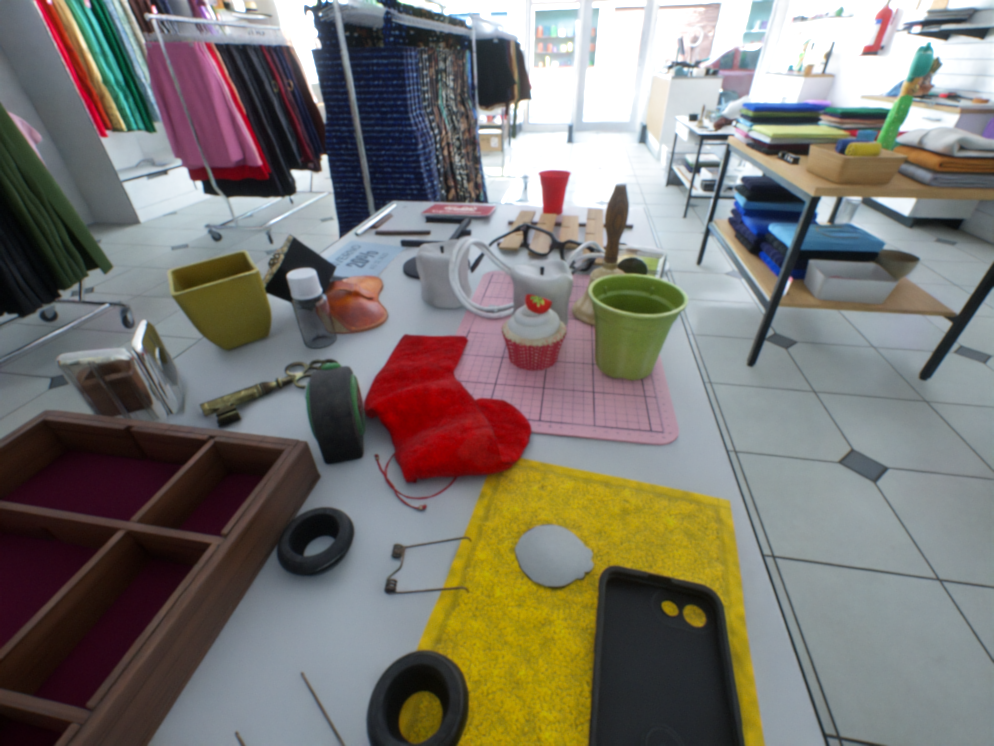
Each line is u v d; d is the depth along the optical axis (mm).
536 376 464
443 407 397
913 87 1581
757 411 1690
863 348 2034
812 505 1335
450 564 296
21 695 205
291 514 324
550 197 922
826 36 5540
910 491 1370
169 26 4027
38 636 234
